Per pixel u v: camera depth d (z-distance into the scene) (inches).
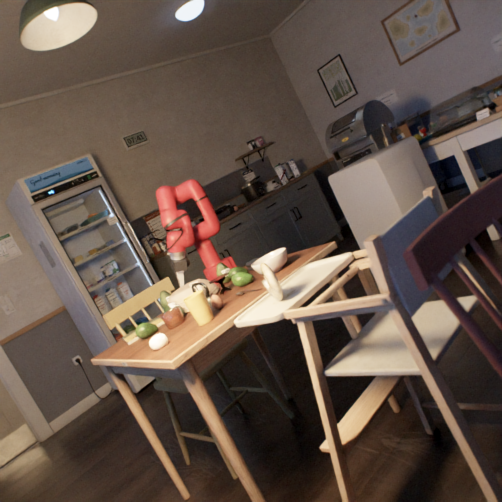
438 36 187.63
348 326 52.92
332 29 219.03
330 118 242.01
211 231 84.94
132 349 68.63
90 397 163.89
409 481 59.83
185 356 53.50
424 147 124.90
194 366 55.66
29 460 141.96
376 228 123.03
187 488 83.94
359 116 139.18
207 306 61.17
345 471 51.32
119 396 158.75
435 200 46.12
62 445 139.98
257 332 94.35
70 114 177.74
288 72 247.70
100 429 136.72
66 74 166.50
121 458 110.20
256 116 231.05
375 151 130.39
